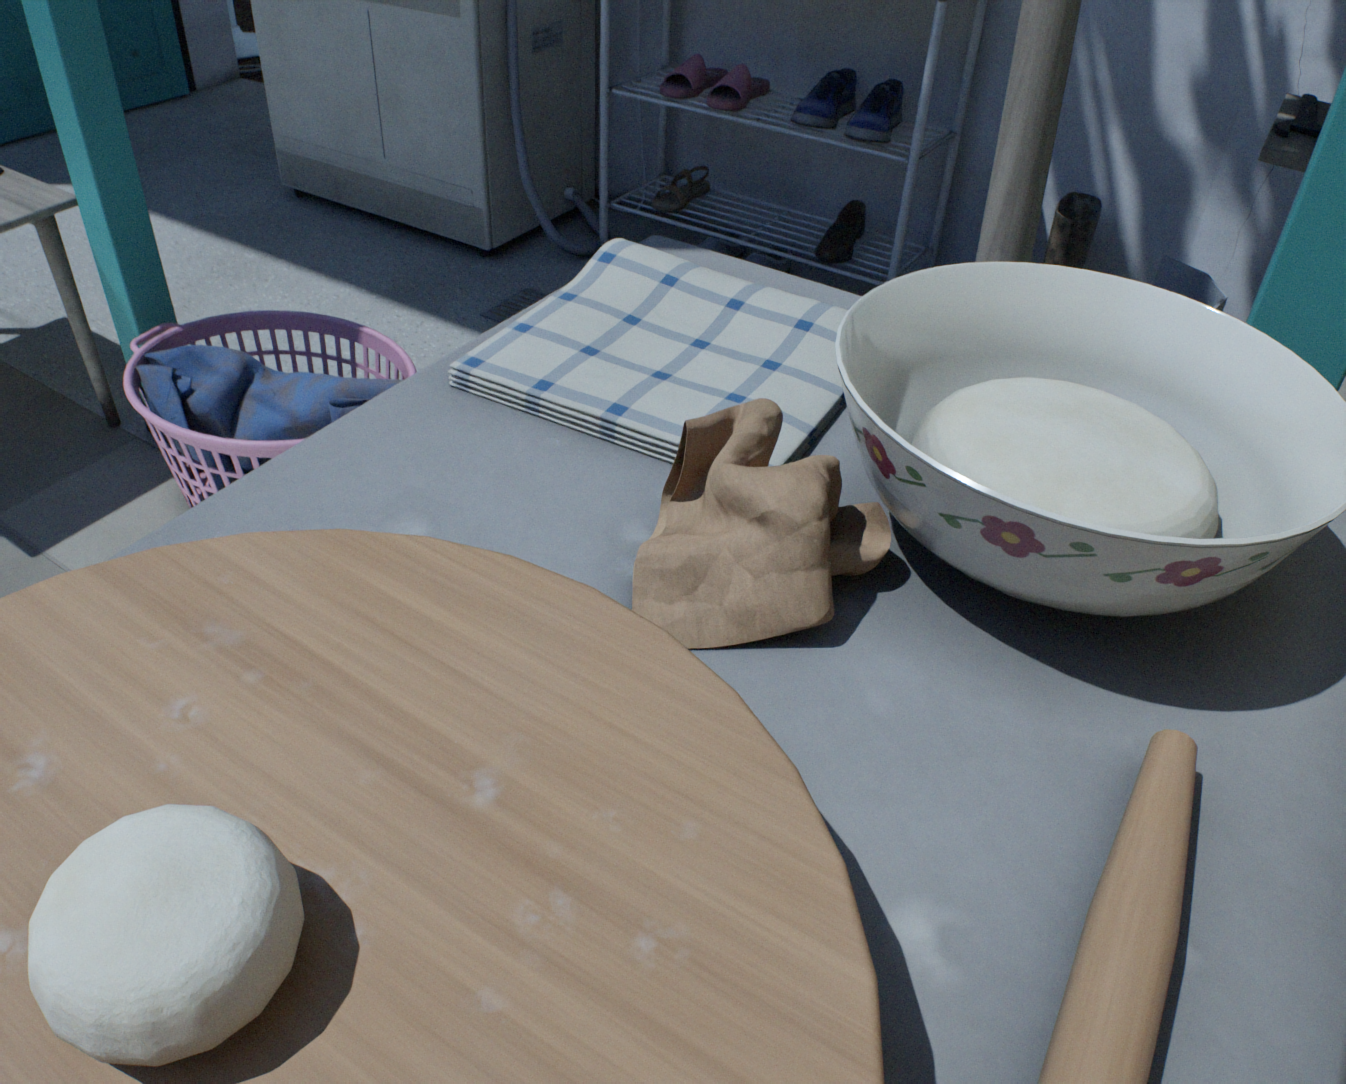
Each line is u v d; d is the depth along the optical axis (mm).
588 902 287
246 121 3357
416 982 266
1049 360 562
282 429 1620
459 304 2350
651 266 689
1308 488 444
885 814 380
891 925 344
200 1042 232
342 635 366
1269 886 358
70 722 328
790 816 313
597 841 303
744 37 2397
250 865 252
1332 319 711
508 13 2218
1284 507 456
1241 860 367
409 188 2543
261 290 2376
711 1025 261
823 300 713
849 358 482
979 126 2205
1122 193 2111
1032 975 330
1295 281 712
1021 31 695
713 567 444
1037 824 378
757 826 310
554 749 330
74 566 1600
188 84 3601
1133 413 499
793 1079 250
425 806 310
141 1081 241
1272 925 345
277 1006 259
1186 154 2000
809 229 2575
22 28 3051
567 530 503
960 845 370
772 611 437
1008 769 398
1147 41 1932
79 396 1992
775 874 297
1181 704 428
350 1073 246
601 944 277
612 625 375
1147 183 2072
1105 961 307
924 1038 313
